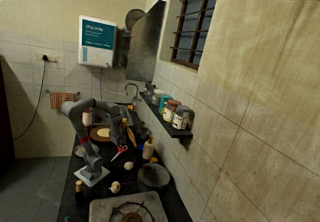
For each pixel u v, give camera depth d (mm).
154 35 1312
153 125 1391
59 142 2093
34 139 1975
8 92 1702
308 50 398
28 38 1582
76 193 765
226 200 609
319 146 370
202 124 771
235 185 575
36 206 1516
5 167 1747
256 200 500
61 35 1657
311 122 385
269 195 465
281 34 457
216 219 652
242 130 561
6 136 1726
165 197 892
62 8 1576
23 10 1494
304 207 390
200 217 745
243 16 581
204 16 1020
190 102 878
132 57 1324
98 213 653
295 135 413
